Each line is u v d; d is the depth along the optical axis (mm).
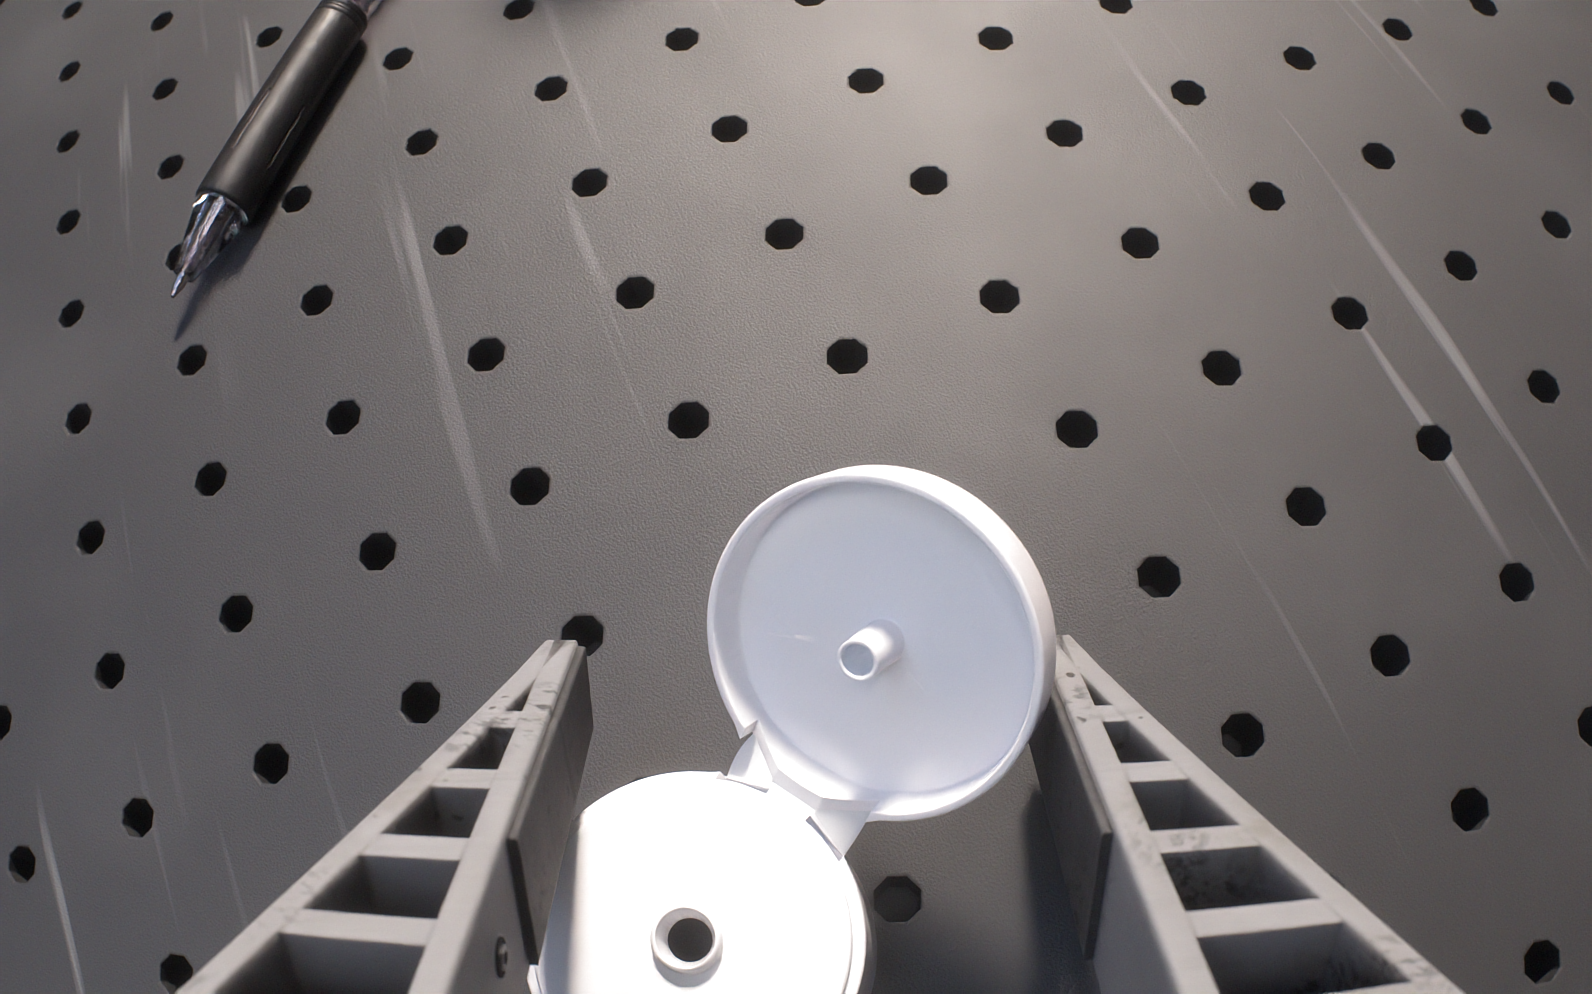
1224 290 188
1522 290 185
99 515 186
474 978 96
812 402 185
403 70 221
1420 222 191
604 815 142
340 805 164
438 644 173
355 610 176
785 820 141
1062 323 187
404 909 108
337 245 204
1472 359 180
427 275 200
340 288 200
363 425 189
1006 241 194
